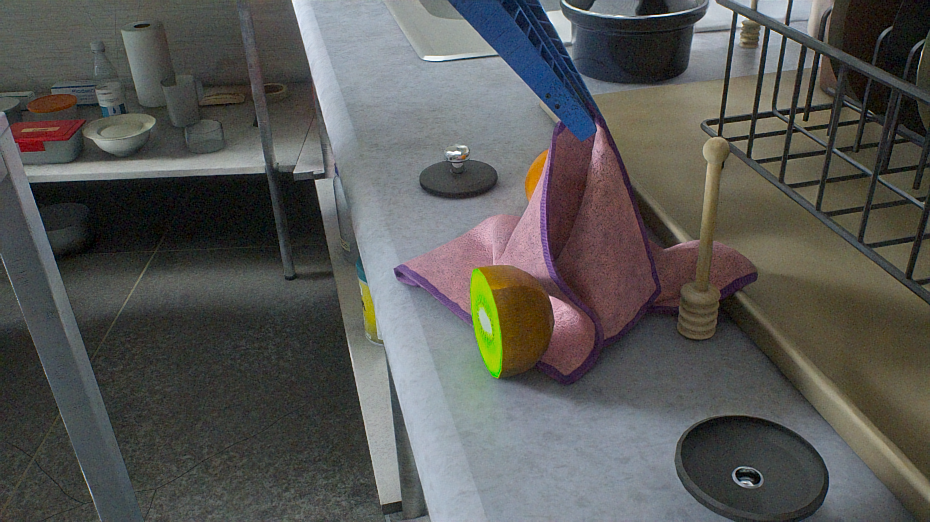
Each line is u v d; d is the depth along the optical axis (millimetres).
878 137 649
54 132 2105
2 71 2553
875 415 384
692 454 346
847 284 477
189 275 2262
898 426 378
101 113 2418
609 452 377
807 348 428
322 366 1901
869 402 392
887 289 471
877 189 575
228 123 2315
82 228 2371
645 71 774
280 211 2115
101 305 2151
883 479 354
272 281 2220
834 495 351
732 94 740
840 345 429
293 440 1697
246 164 2075
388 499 1122
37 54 2529
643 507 349
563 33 922
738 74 799
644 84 785
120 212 2597
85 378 1035
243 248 2377
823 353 424
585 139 424
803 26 924
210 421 1756
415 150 674
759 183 590
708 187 407
